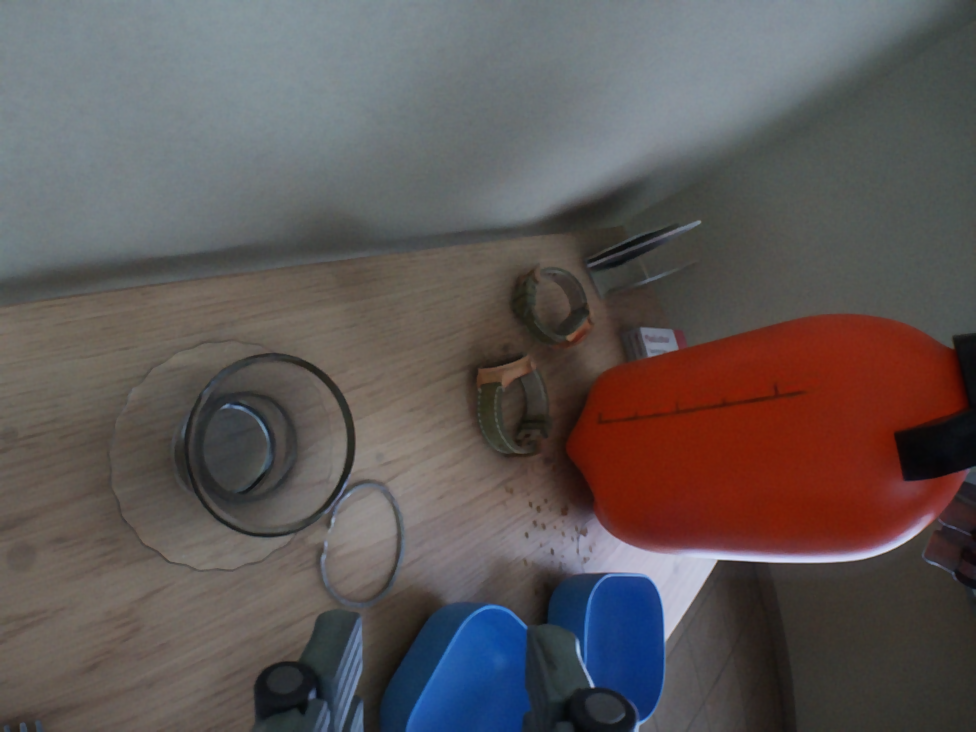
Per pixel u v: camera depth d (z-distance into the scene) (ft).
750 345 0.779
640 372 0.981
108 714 0.518
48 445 0.611
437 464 0.927
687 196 1.772
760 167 1.520
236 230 0.823
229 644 0.627
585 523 1.077
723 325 1.720
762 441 0.665
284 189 0.734
